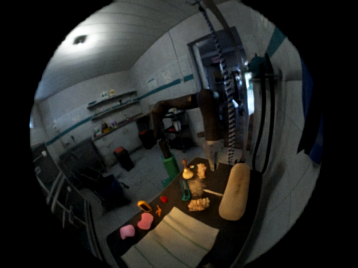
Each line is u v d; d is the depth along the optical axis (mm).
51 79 515
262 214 302
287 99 263
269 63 282
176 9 561
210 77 6275
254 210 276
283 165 285
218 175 582
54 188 357
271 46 233
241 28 519
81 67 1003
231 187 363
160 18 722
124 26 659
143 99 2715
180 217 382
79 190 1313
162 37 1272
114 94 2202
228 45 2346
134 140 2522
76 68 908
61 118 1236
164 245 243
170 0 369
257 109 989
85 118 1802
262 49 432
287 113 284
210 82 6339
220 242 208
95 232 527
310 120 80
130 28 759
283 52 143
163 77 1816
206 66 5682
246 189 324
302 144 116
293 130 222
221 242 206
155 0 332
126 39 1002
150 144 2560
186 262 150
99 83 1923
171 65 1540
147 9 468
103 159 2279
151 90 2273
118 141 2177
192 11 616
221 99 2937
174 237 280
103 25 434
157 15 639
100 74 1804
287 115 286
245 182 352
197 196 485
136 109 2975
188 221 351
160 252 207
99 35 573
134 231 304
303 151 131
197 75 1419
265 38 250
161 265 140
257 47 562
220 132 349
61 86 959
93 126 2008
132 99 2812
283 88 288
